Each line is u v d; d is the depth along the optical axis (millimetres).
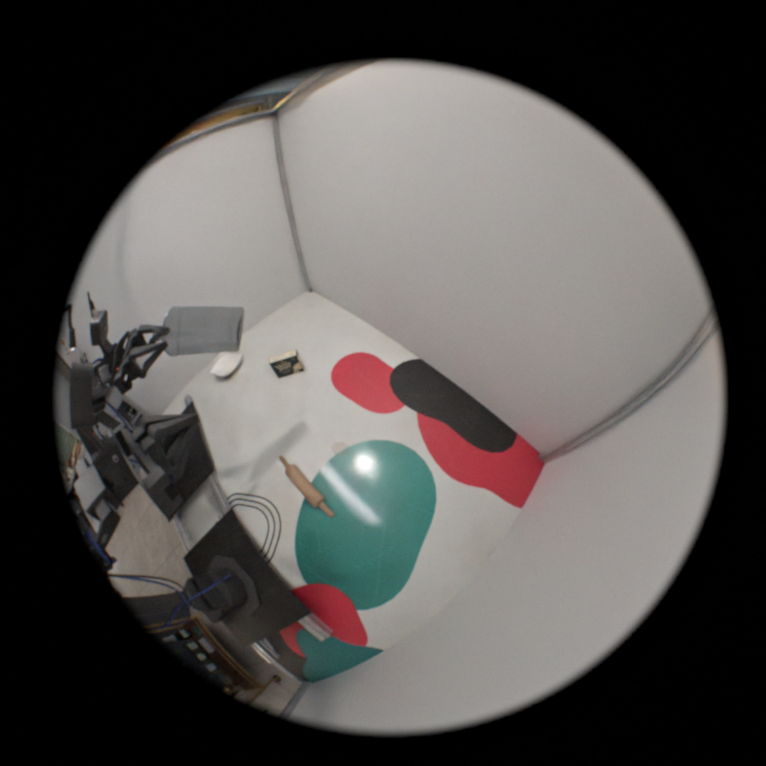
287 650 231
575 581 130
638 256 90
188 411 598
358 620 334
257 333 866
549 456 520
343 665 225
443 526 484
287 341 824
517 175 156
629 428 221
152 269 293
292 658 212
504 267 323
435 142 176
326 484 544
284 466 540
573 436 423
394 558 441
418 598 375
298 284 954
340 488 539
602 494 213
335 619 331
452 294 472
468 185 231
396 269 539
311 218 583
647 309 125
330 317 893
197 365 733
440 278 462
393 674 156
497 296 384
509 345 446
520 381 485
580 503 262
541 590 176
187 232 330
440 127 138
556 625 86
